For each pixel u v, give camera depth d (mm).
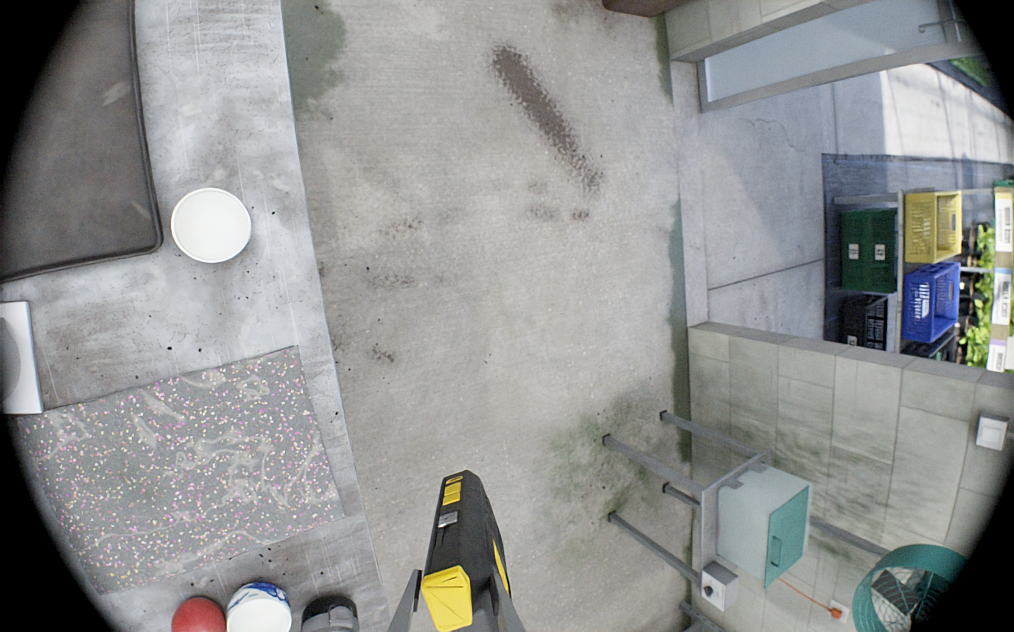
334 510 580
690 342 2115
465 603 199
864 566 1495
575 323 1798
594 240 1806
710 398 2064
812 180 2550
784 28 1579
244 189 505
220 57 477
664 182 1962
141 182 450
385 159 1390
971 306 4163
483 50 1509
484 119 1534
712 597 1467
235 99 490
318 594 583
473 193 1540
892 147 3111
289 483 552
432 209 1476
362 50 1323
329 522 582
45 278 412
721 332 1971
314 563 578
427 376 1520
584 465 1888
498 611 201
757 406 1847
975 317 4735
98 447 445
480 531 258
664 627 2288
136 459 466
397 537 1517
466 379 1590
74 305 429
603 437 1910
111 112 427
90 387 442
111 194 436
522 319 1678
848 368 1490
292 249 537
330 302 1350
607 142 1794
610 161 1809
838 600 1596
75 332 432
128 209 446
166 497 483
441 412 1556
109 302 447
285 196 527
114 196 438
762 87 1741
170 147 463
